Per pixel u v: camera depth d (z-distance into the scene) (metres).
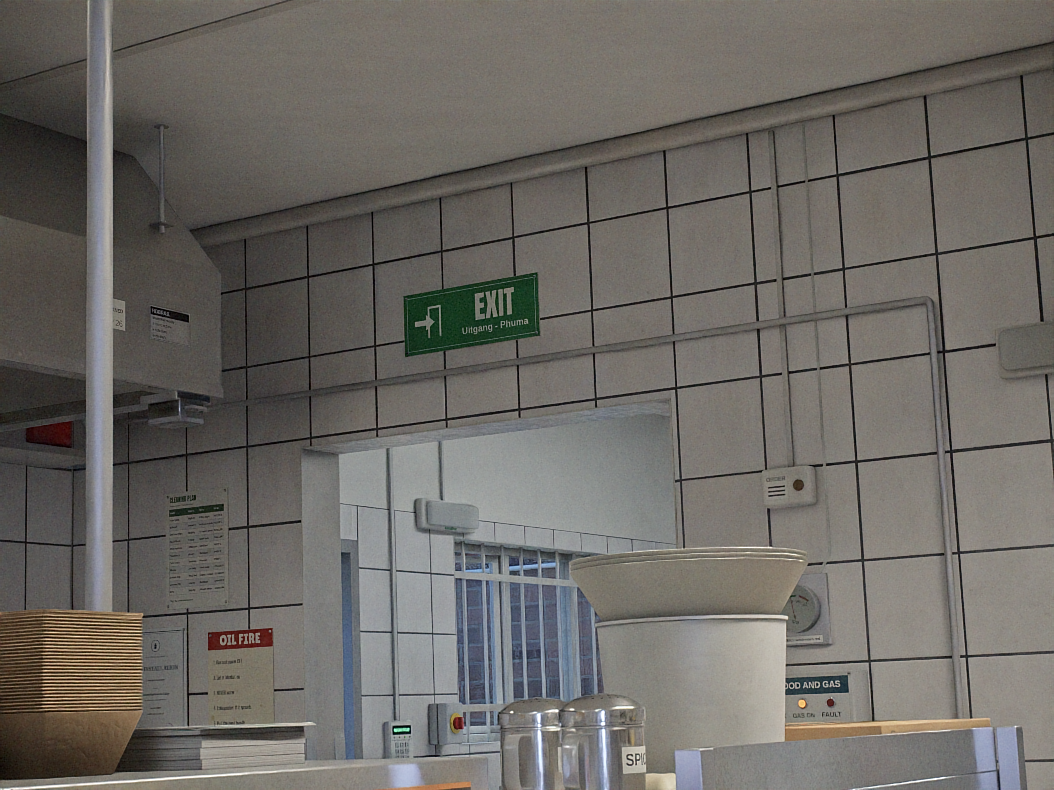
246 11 3.426
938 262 3.848
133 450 4.968
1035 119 3.774
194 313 3.987
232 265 4.865
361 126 4.109
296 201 4.678
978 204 3.816
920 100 3.910
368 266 4.630
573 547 7.249
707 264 4.128
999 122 3.814
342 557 6.076
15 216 3.598
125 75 3.737
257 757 1.479
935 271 3.847
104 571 1.745
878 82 3.917
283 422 4.709
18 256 3.584
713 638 1.818
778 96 4.009
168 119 4.015
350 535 6.077
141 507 4.928
